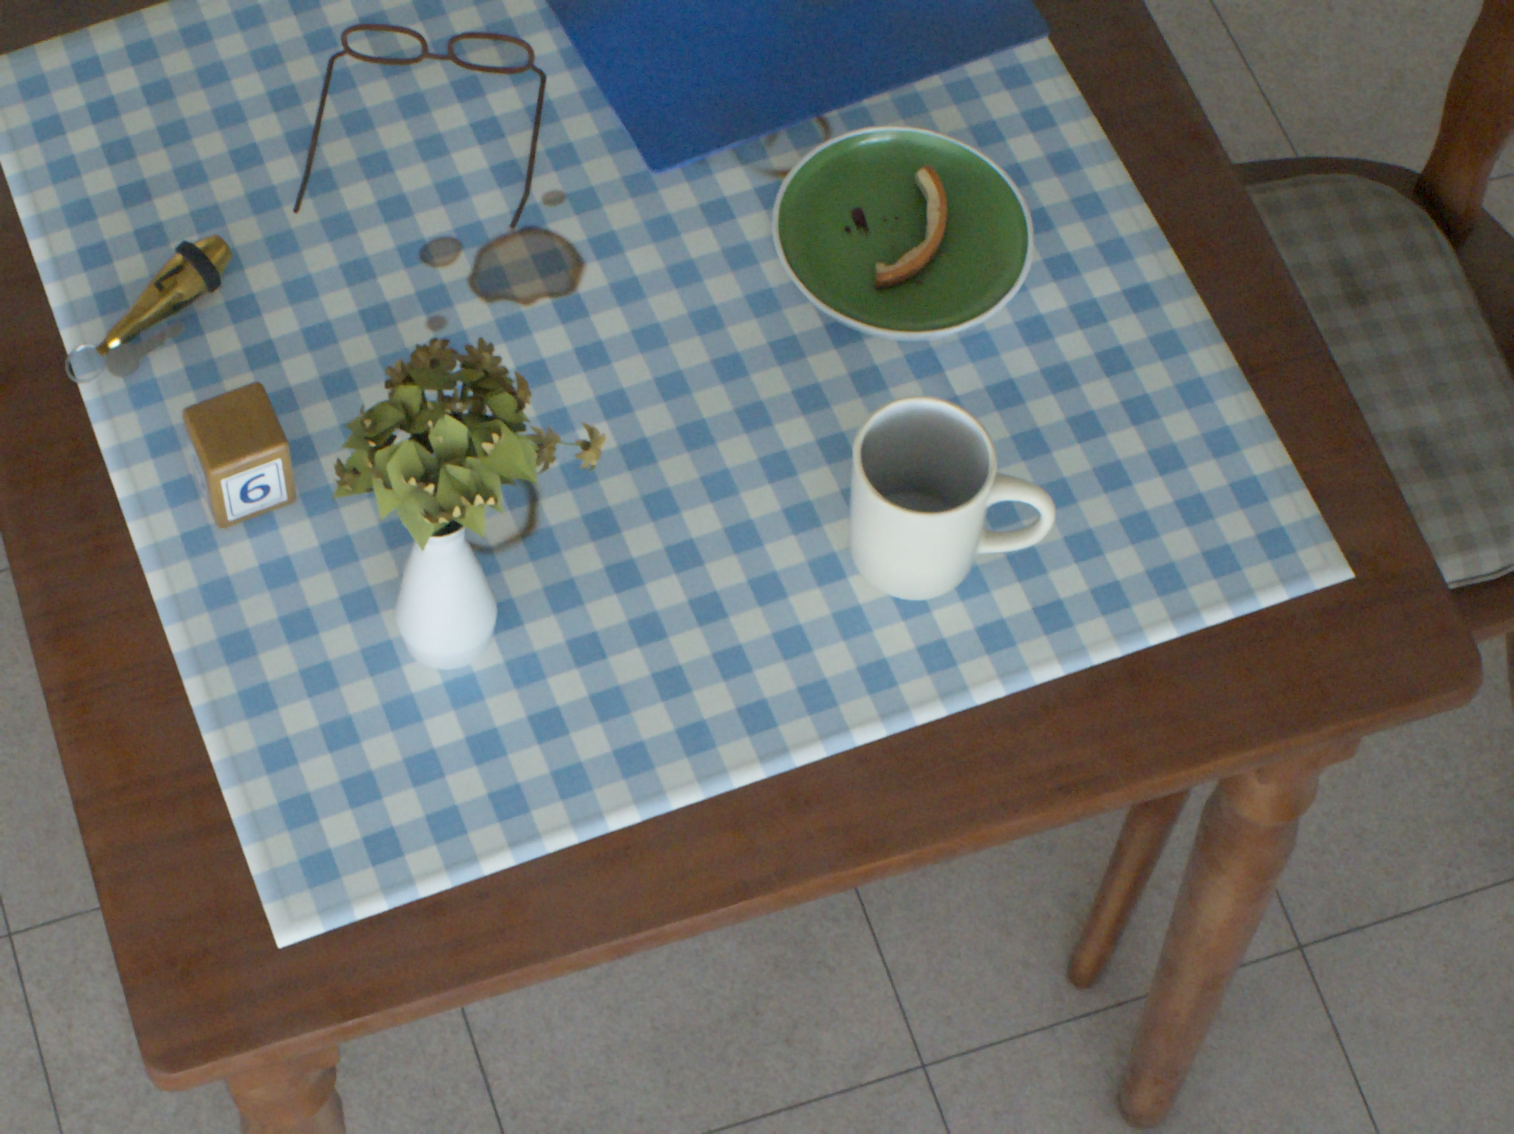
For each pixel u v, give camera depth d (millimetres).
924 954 2568
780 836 1773
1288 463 1862
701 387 1889
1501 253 2280
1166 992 2279
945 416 1777
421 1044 2548
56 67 2000
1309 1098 2512
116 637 1832
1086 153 1954
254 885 1769
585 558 1844
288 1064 1861
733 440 1874
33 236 1946
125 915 1764
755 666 1814
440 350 1695
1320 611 1823
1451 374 2207
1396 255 2250
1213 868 2088
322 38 2002
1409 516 1847
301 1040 1738
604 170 1954
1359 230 2258
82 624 1836
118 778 1797
